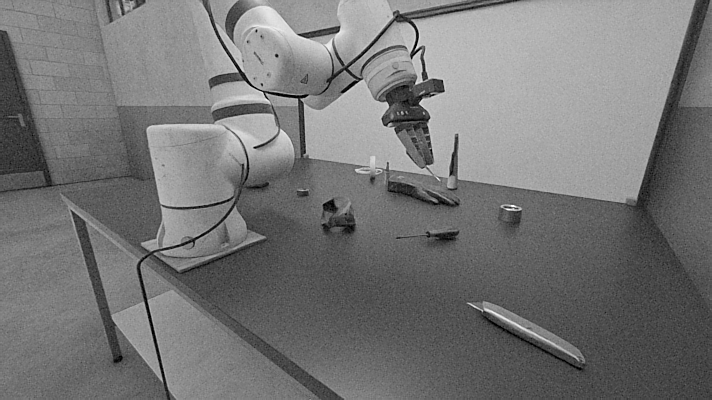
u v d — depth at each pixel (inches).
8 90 158.21
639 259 27.82
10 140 161.97
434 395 14.08
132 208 39.61
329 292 21.95
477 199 46.44
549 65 47.42
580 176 48.33
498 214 39.65
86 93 183.56
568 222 37.12
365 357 16.19
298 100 80.54
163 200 25.61
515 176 54.05
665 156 43.71
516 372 15.41
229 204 28.05
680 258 45.16
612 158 45.44
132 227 33.30
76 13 173.86
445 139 60.17
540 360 16.19
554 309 20.46
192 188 25.13
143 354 45.92
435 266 25.93
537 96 49.31
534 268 25.87
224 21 20.23
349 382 14.68
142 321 53.02
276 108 95.92
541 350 16.88
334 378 14.89
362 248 29.12
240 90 29.68
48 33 166.79
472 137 56.96
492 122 54.27
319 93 23.50
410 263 26.37
